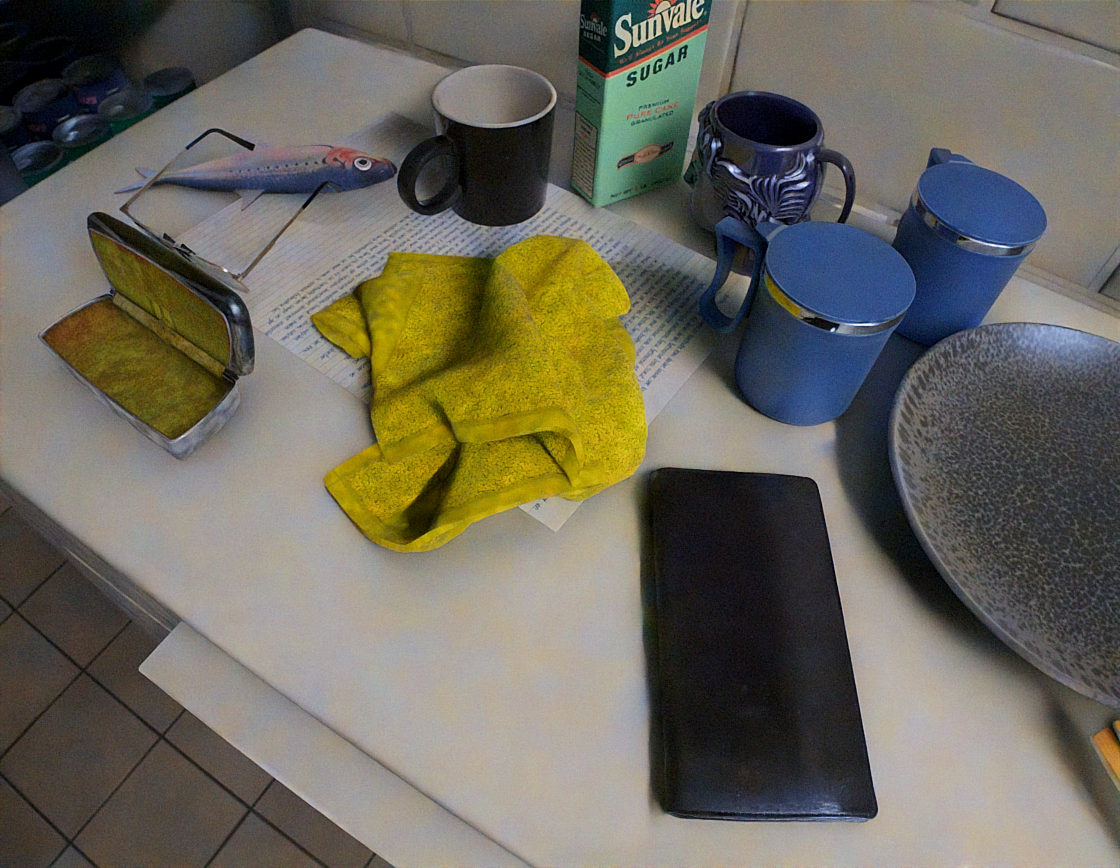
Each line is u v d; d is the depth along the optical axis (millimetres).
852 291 396
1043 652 359
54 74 1055
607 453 417
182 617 392
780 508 414
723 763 329
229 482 432
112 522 413
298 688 363
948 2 553
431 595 393
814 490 428
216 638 381
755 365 451
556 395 388
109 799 1082
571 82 795
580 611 390
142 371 474
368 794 349
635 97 530
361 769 356
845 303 390
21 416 456
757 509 412
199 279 414
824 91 658
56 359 469
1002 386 481
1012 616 377
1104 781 338
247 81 713
